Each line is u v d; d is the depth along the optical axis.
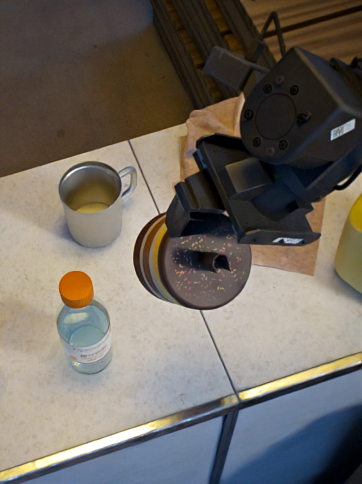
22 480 0.863
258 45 0.629
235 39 1.723
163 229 0.649
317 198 0.586
